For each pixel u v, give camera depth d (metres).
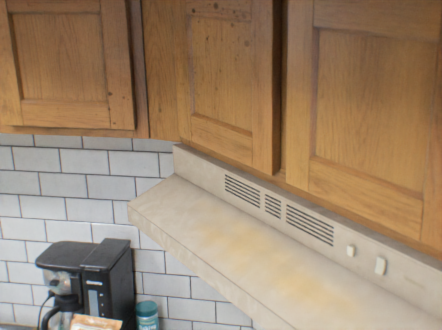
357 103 0.833
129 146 1.721
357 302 0.843
